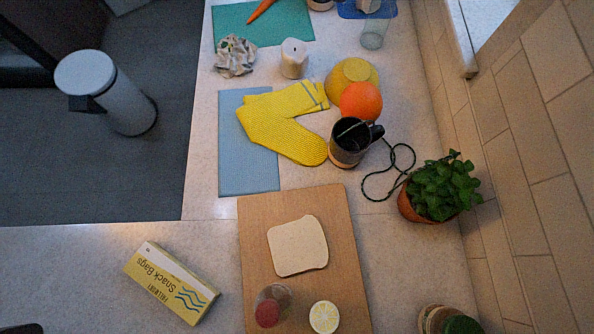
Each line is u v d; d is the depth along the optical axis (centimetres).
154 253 52.3
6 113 167.6
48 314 52.1
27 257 55.4
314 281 53.1
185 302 49.6
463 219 57.5
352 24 77.7
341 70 65.2
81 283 54.0
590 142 32.6
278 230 54.9
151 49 186.2
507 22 45.4
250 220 56.8
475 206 53.5
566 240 35.7
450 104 61.2
